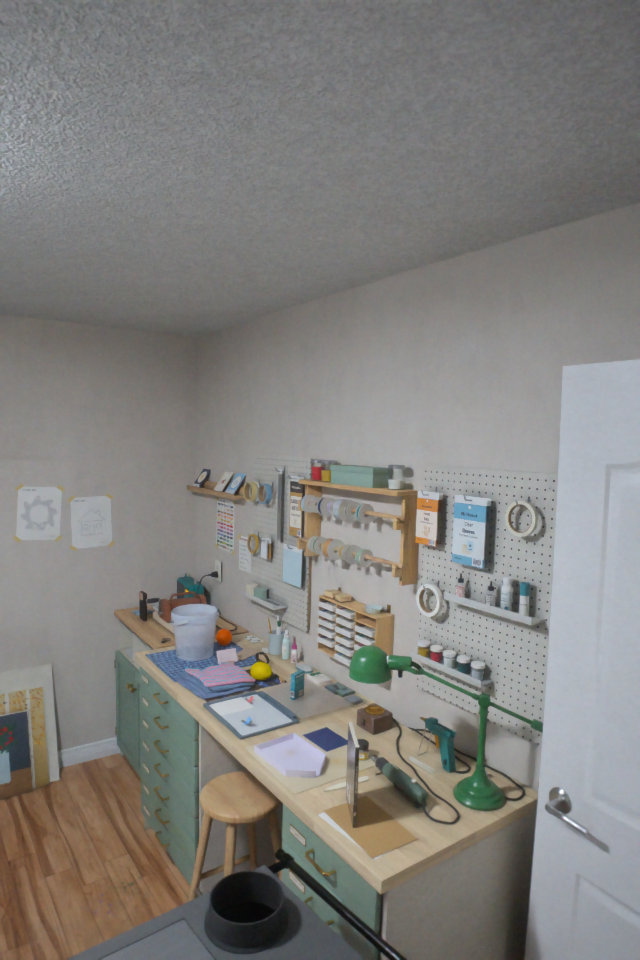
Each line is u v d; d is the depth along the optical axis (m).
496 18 0.806
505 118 1.070
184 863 2.304
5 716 2.994
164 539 3.527
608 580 1.355
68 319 3.072
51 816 2.815
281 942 1.126
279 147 1.209
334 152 1.225
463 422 1.893
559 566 1.455
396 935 1.361
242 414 3.105
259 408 2.958
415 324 2.059
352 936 1.416
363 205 1.506
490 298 1.795
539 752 1.678
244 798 2.045
